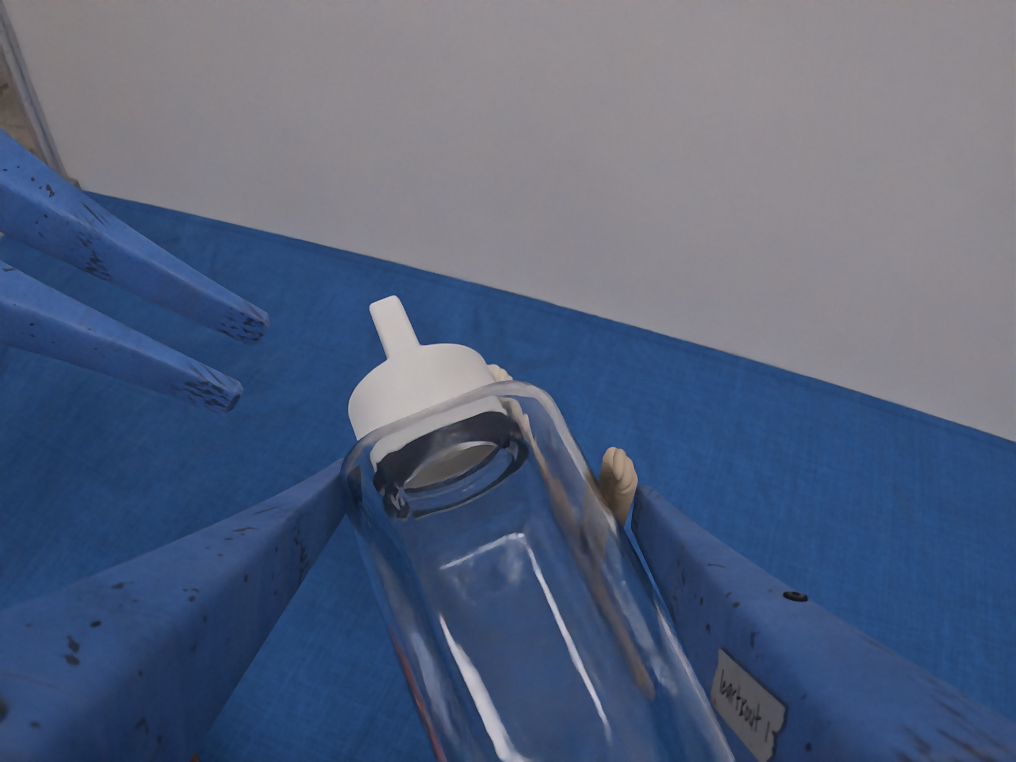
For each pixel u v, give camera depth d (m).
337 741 0.363
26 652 0.054
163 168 0.671
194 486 0.477
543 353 0.565
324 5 0.472
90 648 0.058
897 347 0.492
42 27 0.583
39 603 0.064
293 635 0.405
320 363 0.557
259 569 0.094
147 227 0.694
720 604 0.094
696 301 0.542
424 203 0.579
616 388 0.540
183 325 0.589
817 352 0.528
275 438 0.506
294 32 0.499
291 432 0.510
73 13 0.557
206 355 0.564
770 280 0.500
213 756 0.354
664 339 0.576
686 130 0.443
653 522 0.139
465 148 0.523
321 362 0.558
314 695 0.381
